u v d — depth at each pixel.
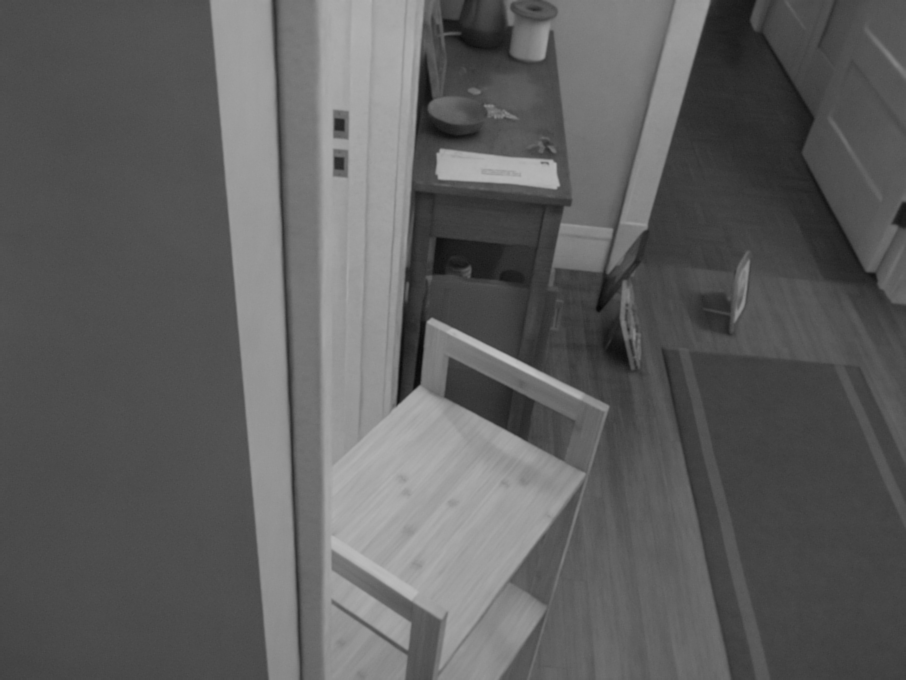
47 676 0.643
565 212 2.761
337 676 1.285
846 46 3.333
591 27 2.381
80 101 0.345
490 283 1.921
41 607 0.583
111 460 0.483
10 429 0.470
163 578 0.554
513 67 2.153
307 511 0.669
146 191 0.370
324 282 0.532
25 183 0.370
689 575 1.993
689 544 2.060
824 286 2.938
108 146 0.357
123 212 0.377
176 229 0.382
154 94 0.341
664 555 2.029
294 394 0.589
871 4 3.162
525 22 2.124
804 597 1.971
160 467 0.485
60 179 0.368
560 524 1.289
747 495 2.187
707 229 3.149
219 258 0.391
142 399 0.451
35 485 0.500
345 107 1.481
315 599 0.745
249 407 0.461
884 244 2.933
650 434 2.327
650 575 1.983
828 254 3.094
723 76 4.243
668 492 2.178
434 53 1.873
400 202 1.602
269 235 0.468
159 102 0.343
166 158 0.359
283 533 0.628
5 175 0.368
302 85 0.446
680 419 2.371
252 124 0.402
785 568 2.027
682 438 2.317
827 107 3.448
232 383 0.440
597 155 2.628
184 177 0.365
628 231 2.766
